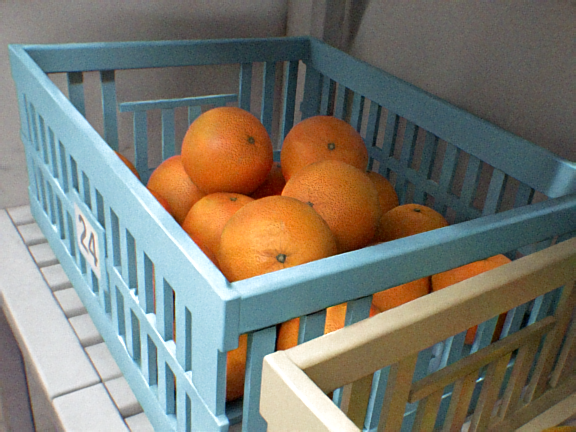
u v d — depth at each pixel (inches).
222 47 24.87
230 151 19.97
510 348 14.45
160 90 32.46
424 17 26.58
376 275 12.59
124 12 29.59
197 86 33.57
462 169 26.75
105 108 23.60
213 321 11.11
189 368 13.14
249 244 14.96
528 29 22.73
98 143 15.17
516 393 15.99
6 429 29.45
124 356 16.93
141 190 13.43
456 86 26.01
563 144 22.61
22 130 22.23
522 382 15.89
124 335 17.16
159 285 13.30
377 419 15.36
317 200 17.56
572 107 22.01
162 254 12.59
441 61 26.36
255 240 14.94
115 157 14.64
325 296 12.00
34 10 27.36
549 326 15.27
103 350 18.28
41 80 18.37
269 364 9.39
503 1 23.31
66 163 17.84
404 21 27.56
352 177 17.95
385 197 22.95
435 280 19.51
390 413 12.34
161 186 21.75
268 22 34.25
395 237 20.74
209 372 11.94
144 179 25.93
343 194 17.55
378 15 28.79
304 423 8.95
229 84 34.64
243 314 10.97
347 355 10.05
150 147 33.64
